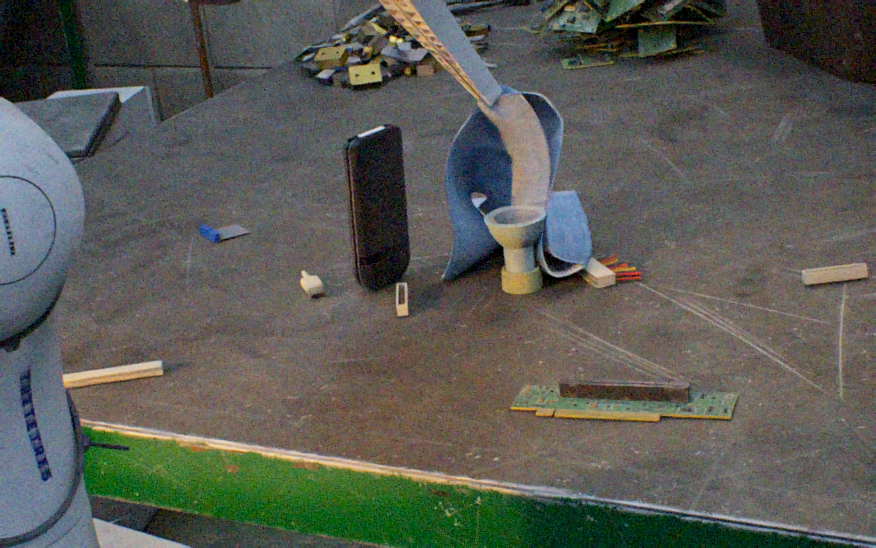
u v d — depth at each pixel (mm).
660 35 1942
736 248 1338
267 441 1103
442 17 1267
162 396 1193
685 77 1854
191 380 1214
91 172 1770
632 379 1128
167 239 1527
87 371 1253
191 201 1630
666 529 964
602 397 1098
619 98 1804
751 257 1315
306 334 1271
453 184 1348
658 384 1086
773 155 1554
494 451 1051
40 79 4512
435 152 1691
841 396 1067
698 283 1277
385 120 1830
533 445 1053
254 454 1101
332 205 1566
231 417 1145
